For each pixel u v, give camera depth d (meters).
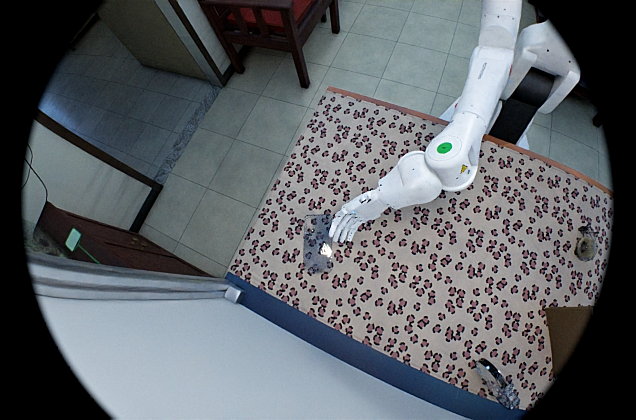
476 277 0.653
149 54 1.994
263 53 2.039
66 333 0.220
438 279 0.667
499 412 0.539
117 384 0.204
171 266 1.237
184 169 1.791
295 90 1.864
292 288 0.714
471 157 0.502
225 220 1.622
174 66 2.021
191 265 1.464
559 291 0.604
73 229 0.941
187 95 2.020
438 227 0.708
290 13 1.311
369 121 0.844
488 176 0.731
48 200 1.074
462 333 0.617
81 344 0.222
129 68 2.289
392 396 0.529
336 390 0.443
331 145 0.837
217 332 0.455
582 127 1.463
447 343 0.615
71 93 2.377
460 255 0.677
